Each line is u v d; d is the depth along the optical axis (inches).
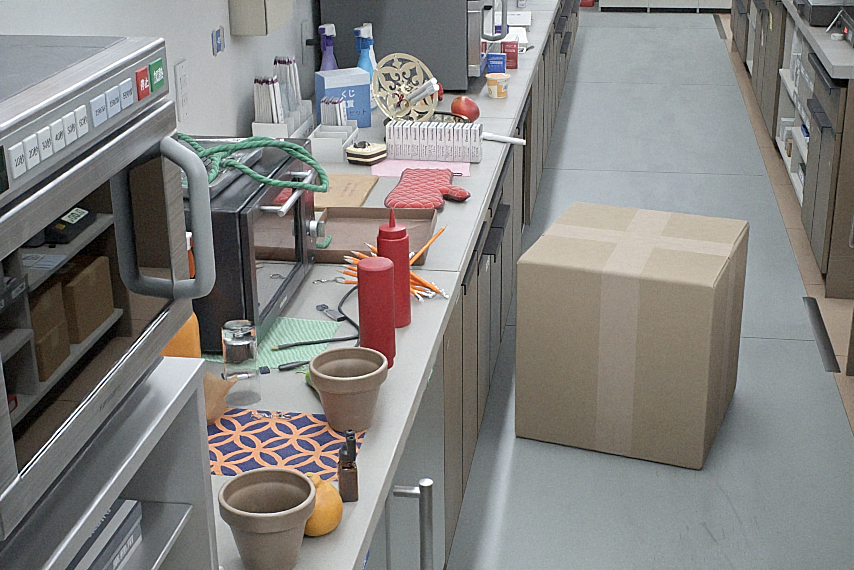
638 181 221.47
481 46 149.93
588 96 281.36
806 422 138.05
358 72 135.14
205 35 112.58
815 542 116.39
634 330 125.79
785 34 226.32
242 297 80.03
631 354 126.84
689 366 124.85
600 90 286.64
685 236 133.38
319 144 124.07
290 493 61.05
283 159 88.51
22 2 78.30
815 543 116.24
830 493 124.32
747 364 151.87
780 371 149.97
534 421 133.97
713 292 121.22
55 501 42.02
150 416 47.59
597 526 119.34
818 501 122.97
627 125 257.38
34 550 39.33
